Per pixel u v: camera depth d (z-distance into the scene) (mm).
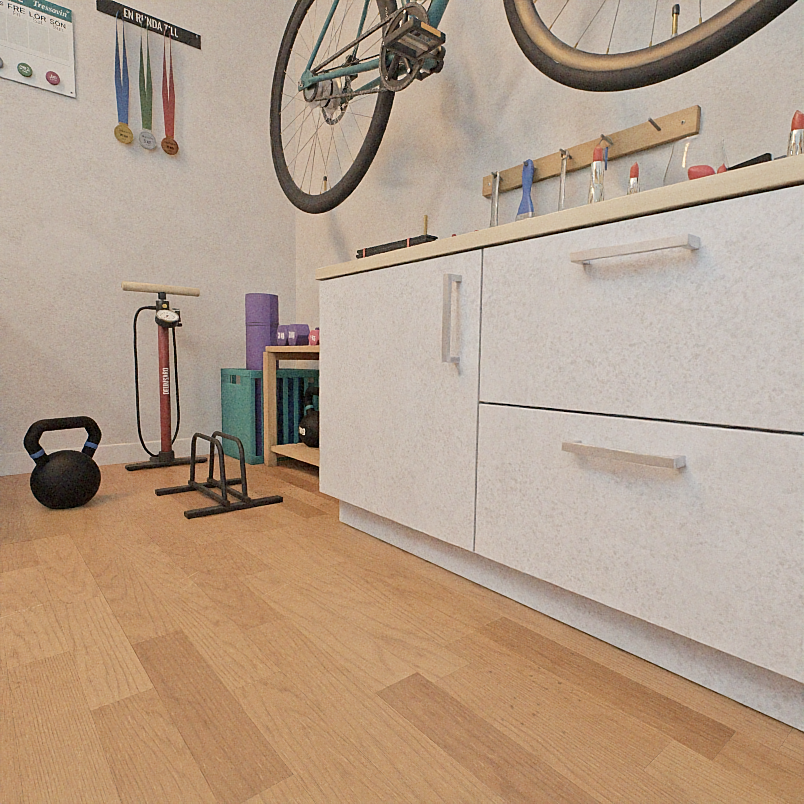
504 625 771
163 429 1823
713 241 547
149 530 1163
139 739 532
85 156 1737
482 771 497
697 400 567
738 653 548
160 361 1801
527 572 754
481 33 1409
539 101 1280
